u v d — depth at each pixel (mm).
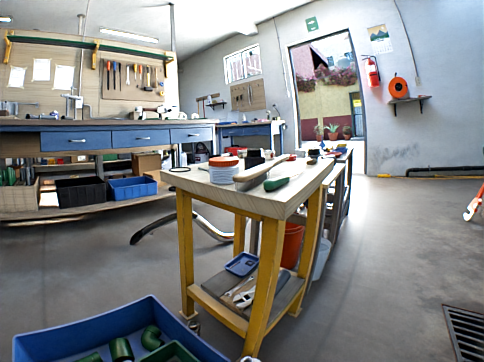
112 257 955
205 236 1216
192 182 468
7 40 1296
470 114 644
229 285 507
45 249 914
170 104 2451
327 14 2166
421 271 287
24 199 1043
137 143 1435
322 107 6586
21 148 1439
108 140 1310
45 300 506
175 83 2527
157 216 1602
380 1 1463
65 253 921
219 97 4132
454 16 674
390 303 261
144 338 381
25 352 201
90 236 1183
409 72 1292
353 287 437
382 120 1626
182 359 314
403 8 1216
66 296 570
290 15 2691
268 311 296
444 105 921
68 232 1195
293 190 310
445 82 897
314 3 2310
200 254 998
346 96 5737
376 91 1691
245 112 3557
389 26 1435
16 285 530
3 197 954
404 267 368
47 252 887
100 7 2558
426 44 1051
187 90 5090
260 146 3258
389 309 242
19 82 1471
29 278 613
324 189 555
